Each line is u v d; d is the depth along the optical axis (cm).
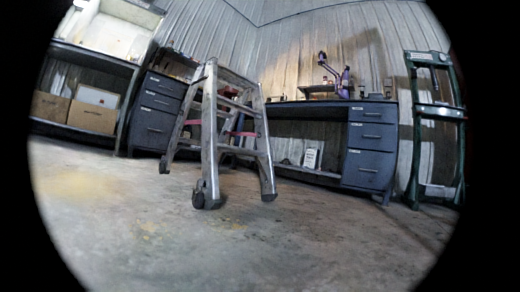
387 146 103.1
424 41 106.1
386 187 97.9
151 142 144.7
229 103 86.1
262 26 331.2
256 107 109.1
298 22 263.9
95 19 94.6
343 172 127.4
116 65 118.7
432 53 79.1
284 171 237.4
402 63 137.6
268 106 195.1
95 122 104.7
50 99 61.4
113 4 92.6
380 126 109.3
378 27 159.0
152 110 142.4
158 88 144.0
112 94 116.9
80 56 86.1
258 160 91.5
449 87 85.7
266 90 289.4
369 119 116.7
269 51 301.5
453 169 79.0
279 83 272.7
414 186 93.4
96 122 105.5
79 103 88.7
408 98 133.8
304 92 218.5
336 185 184.1
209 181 64.1
